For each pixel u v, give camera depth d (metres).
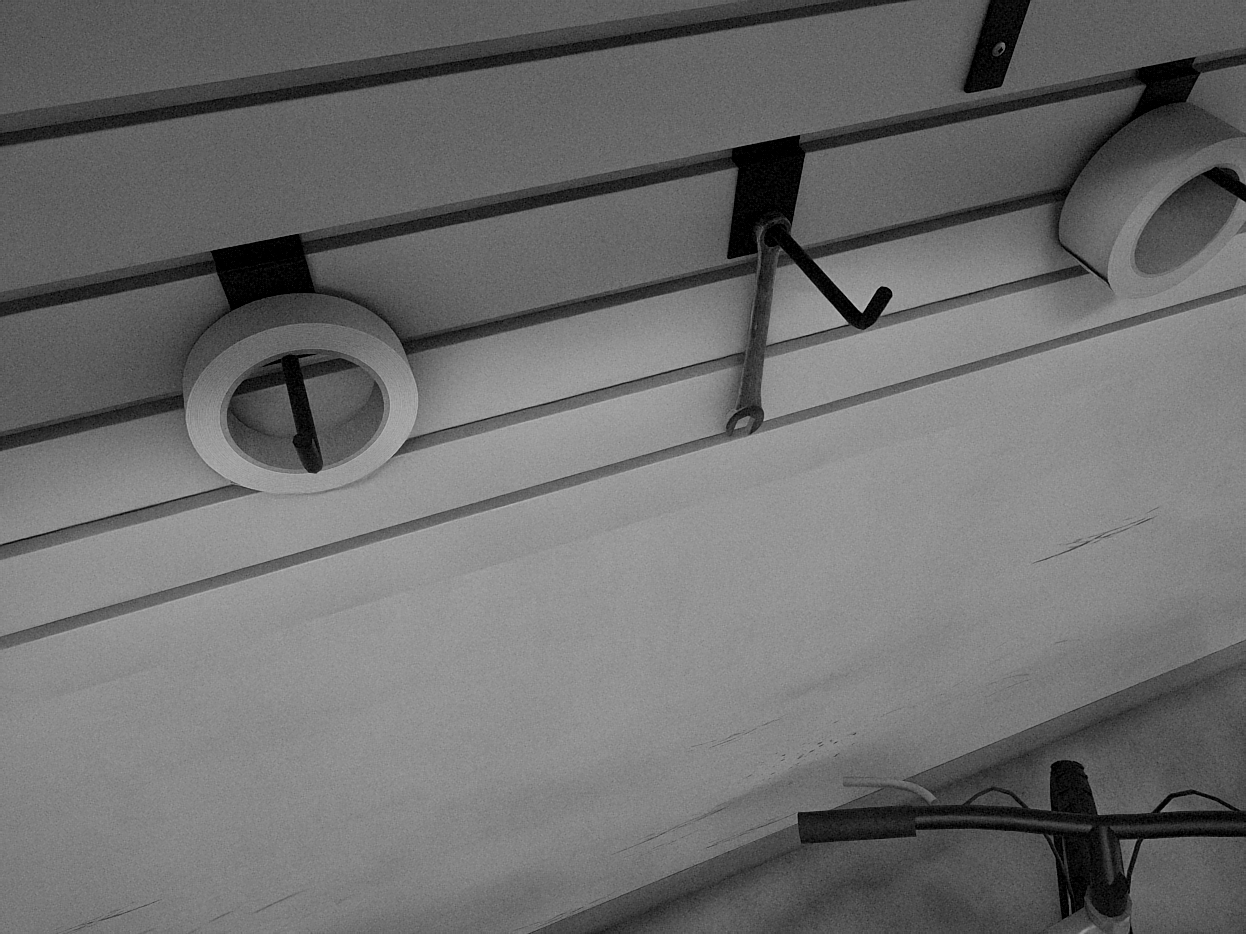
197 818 0.827
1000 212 0.619
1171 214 0.646
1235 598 1.578
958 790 1.762
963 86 0.526
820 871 1.660
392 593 0.665
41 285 0.423
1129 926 0.940
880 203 0.567
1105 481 1.035
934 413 0.762
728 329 0.598
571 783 1.085
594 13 0.416
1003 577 1.125
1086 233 0.607
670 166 0.504
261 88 0.397
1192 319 0.809
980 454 0.883
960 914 1.619
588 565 0.770
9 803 0.708
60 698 0.644
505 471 0.616
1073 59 0.542
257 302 0.447
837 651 1.098
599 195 0.487
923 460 0.851
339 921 1.123
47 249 0.401
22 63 0.348
